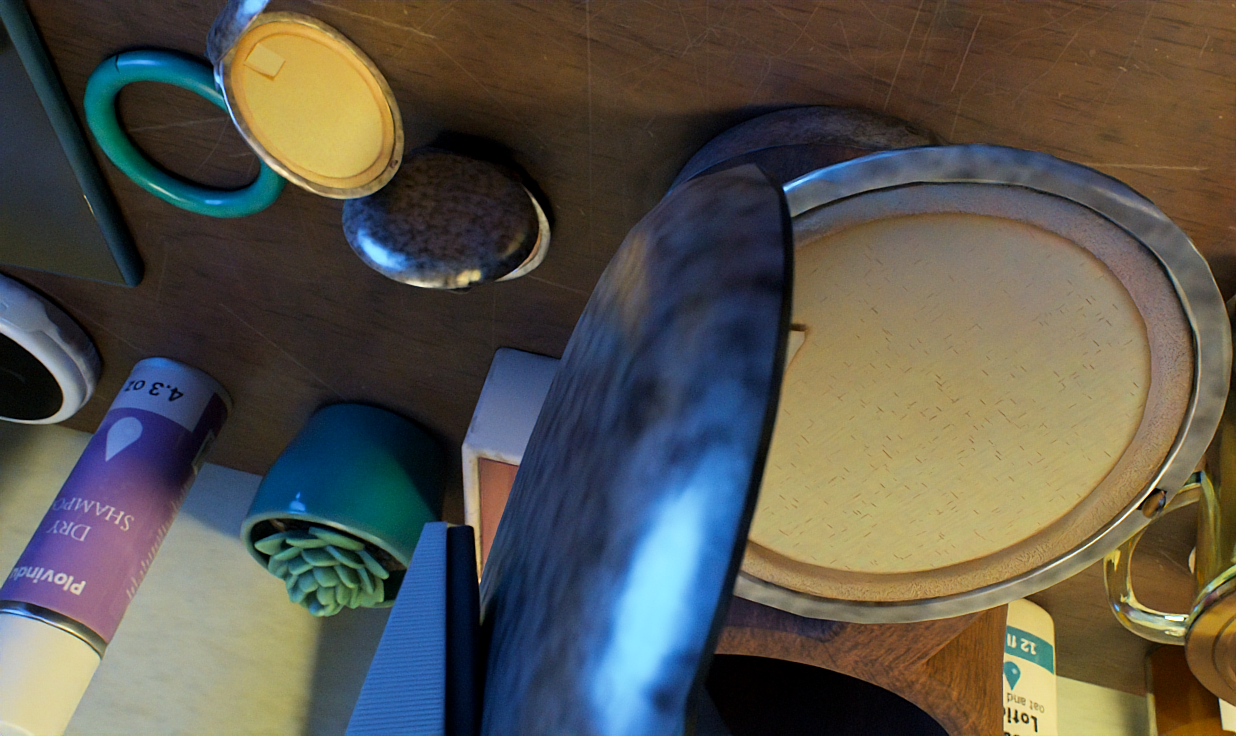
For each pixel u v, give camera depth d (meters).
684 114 0.343
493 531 0.508
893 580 0.126
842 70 0.320
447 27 0.336
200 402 0.510
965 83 0.315
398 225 0.335
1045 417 0.112
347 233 0.336
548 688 0.057
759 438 0.055
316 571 0.476
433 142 0.374
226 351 0.499
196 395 0.510
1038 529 0.122
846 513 0.120
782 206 0.066
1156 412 0.110
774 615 0.228
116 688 0.534
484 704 0.071
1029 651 0.508
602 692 0.054
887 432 0.114
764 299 0.060
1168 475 0.115
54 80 0.381
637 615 0.054
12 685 0.421
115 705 0.529
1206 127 0.310
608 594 0.055
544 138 0.363
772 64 0.323
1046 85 0.310
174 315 0.485
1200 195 0.328
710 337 0.059
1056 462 0.116
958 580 0.125
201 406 0.510
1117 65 0.301
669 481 0.056
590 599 0.056
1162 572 0.487
